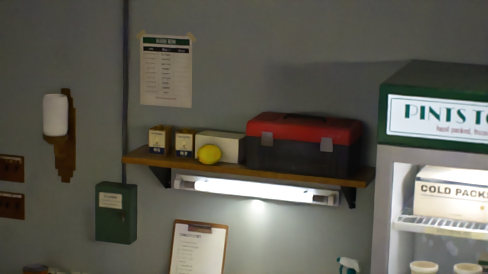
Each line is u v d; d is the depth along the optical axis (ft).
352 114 16.638
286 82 16.818
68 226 18.165
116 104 17.590
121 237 17.657
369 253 16.925
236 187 17.063
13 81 17.990
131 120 17.569
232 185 17.190
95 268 18.164
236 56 16.952
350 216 16.906
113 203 17.593
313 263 17.183
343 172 16.046
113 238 17.696
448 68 15.641
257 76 16.919
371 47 16.397
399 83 14.552
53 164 18.049
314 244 17.127
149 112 17.468
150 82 17.376
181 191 17.549
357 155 16.404
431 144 14.470
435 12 16.071
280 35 16.721
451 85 14.527
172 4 17.078
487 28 15.918
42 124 17.529
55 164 17.995
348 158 15.997
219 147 16.662
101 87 17.608
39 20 17.695
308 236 17.131
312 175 16.158
